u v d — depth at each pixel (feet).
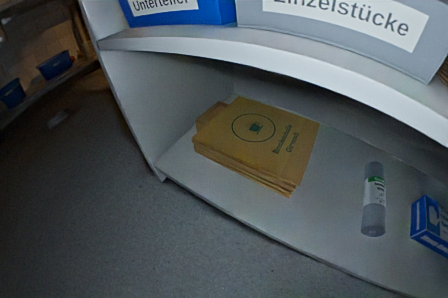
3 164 2.131
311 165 1.611
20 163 2.137
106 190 1.831
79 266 1.242
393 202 1.280
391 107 0.301
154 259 1.373
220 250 1.441
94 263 1.287
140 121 1.333
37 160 2.172
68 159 2.164
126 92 1.107
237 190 1.470
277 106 2.231
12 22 2.142
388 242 1.055
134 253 1.395
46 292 0.986
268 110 1.865
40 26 2.969
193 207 1.715
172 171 1.608
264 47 0.391
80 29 4.187
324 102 1.823
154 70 1.227
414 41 0.277
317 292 1.142
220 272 1.315
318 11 0.386
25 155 2.270
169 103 1.532
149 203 1.739
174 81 1.461
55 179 1.920
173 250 1.436
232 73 2.227
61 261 1.237
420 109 0.255
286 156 1.450
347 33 0.391
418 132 1.291
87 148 2.298
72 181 1.905
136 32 0.684
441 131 0.241
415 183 1.380
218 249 1.447
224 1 0.538
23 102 2.681
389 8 0.261
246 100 1.996
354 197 1.362
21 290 0.903
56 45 3.757
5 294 0.792
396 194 1.329
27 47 2.940
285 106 2.169
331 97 1.732
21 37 2.619
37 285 1.003
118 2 0.723
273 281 1.246
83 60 3.912
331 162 1.625
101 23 0.717
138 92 1.196
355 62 0.358
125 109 1.161
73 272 1.191
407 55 0.318
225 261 1.376
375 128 1.619
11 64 2.716
